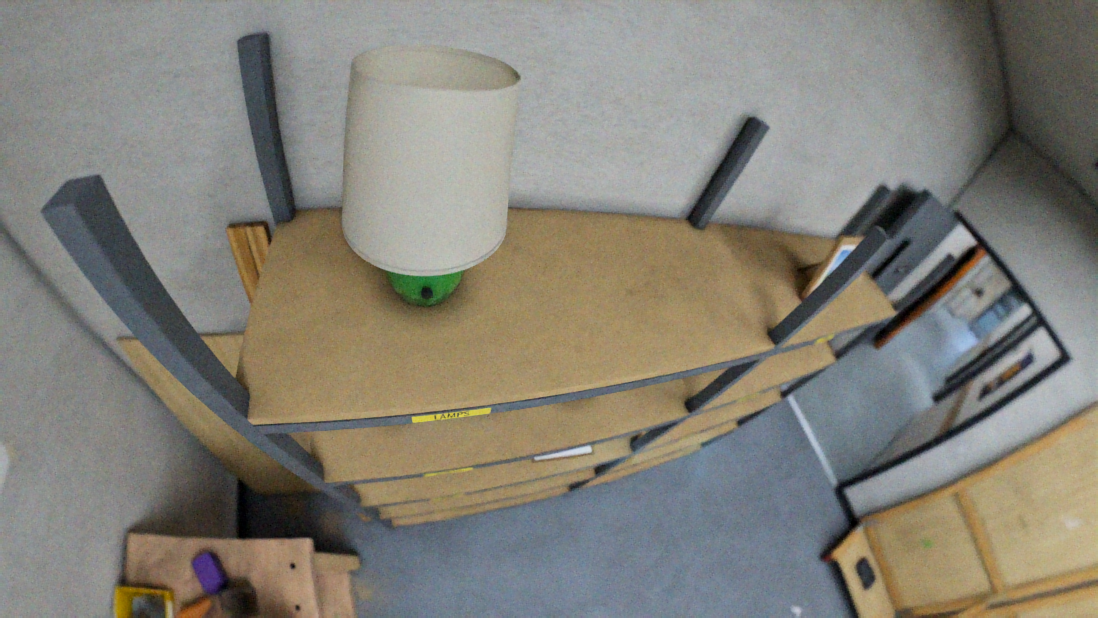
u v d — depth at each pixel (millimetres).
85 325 505
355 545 1388
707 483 2139
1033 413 989
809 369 1249
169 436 848
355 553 1363
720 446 2357
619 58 552
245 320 749
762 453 2402
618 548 1742
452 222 355
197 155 419
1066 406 797
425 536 1533
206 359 263
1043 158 871
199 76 331
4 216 222
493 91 284
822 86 679
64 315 426
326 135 504
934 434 2058
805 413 2795
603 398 925
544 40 497
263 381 372
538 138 647
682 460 2213
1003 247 1203
